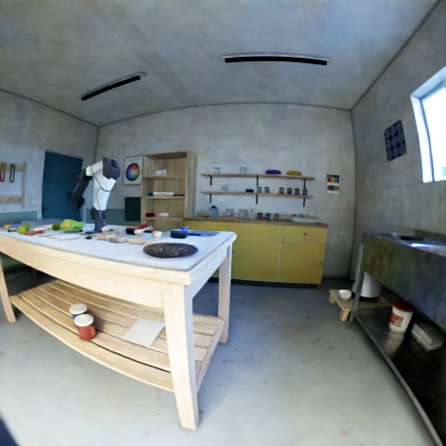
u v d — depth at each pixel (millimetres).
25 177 2030
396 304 1095
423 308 612
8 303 1002
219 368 1127
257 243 2540
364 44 1096
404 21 546
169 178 3212
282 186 2948
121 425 570
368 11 661
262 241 2525
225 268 1350
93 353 811
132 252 670
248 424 678
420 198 1236
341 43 1210
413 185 1330
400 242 935
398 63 1058
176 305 555
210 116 3041
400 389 645
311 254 2420
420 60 733
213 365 1155
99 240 852
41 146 2220
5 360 592
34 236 813
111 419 587
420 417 366
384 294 1750
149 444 501
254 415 737
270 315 1865
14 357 671
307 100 2587
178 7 969
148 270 544
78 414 535
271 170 2841
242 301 2190
